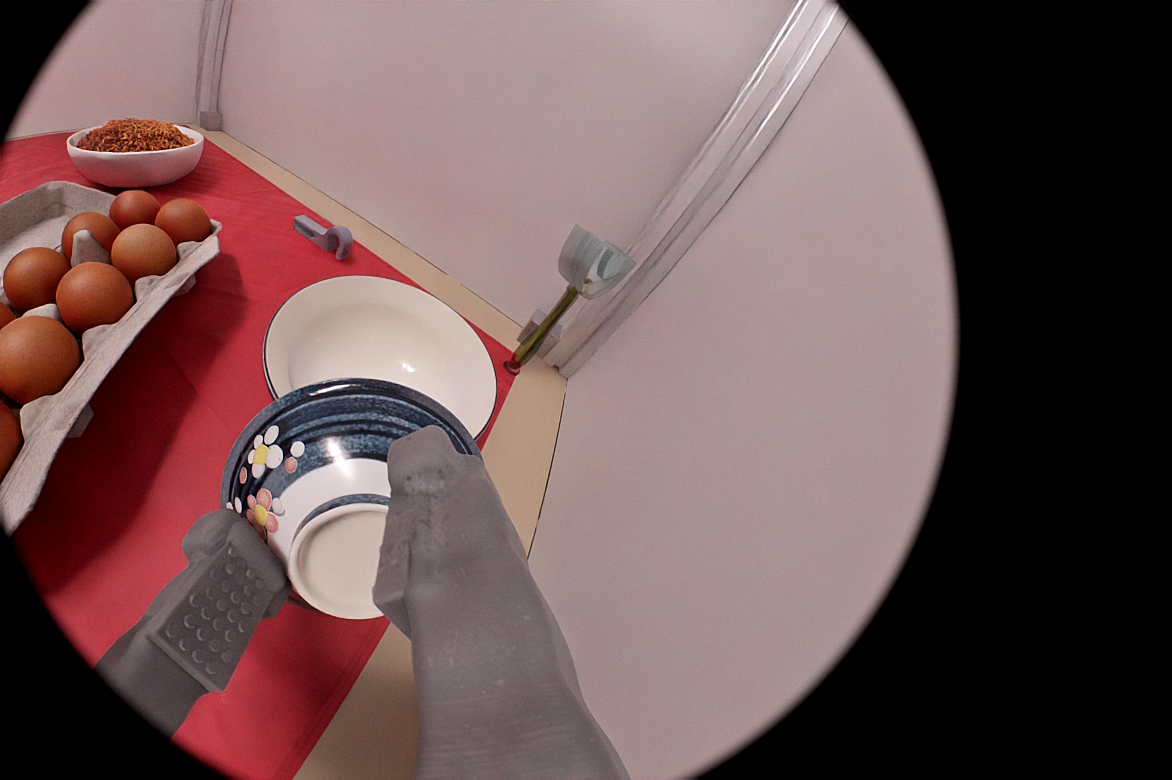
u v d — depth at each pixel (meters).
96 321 0.086
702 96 0.166
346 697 0.066
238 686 0.052
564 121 0.231
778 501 0.051
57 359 0.061
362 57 0.269
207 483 0.102
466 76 0.243
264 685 0.057
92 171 0.143
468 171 0.295
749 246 0.125
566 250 0.189
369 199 0.364
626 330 0.244
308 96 0.323
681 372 0.136
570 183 0.258
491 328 0.321
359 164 0.345
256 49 0.311
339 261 0.282
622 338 0.242
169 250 0.132
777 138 0.127
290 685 0.061
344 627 0.088
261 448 0.079
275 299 0.205
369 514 0.077
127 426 0.093
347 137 0.332
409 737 0.060
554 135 0.242
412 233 0.362
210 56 0.322
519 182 0.279
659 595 0.065
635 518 0.102
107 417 0.089
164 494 0.087
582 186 0.254
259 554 0.057
